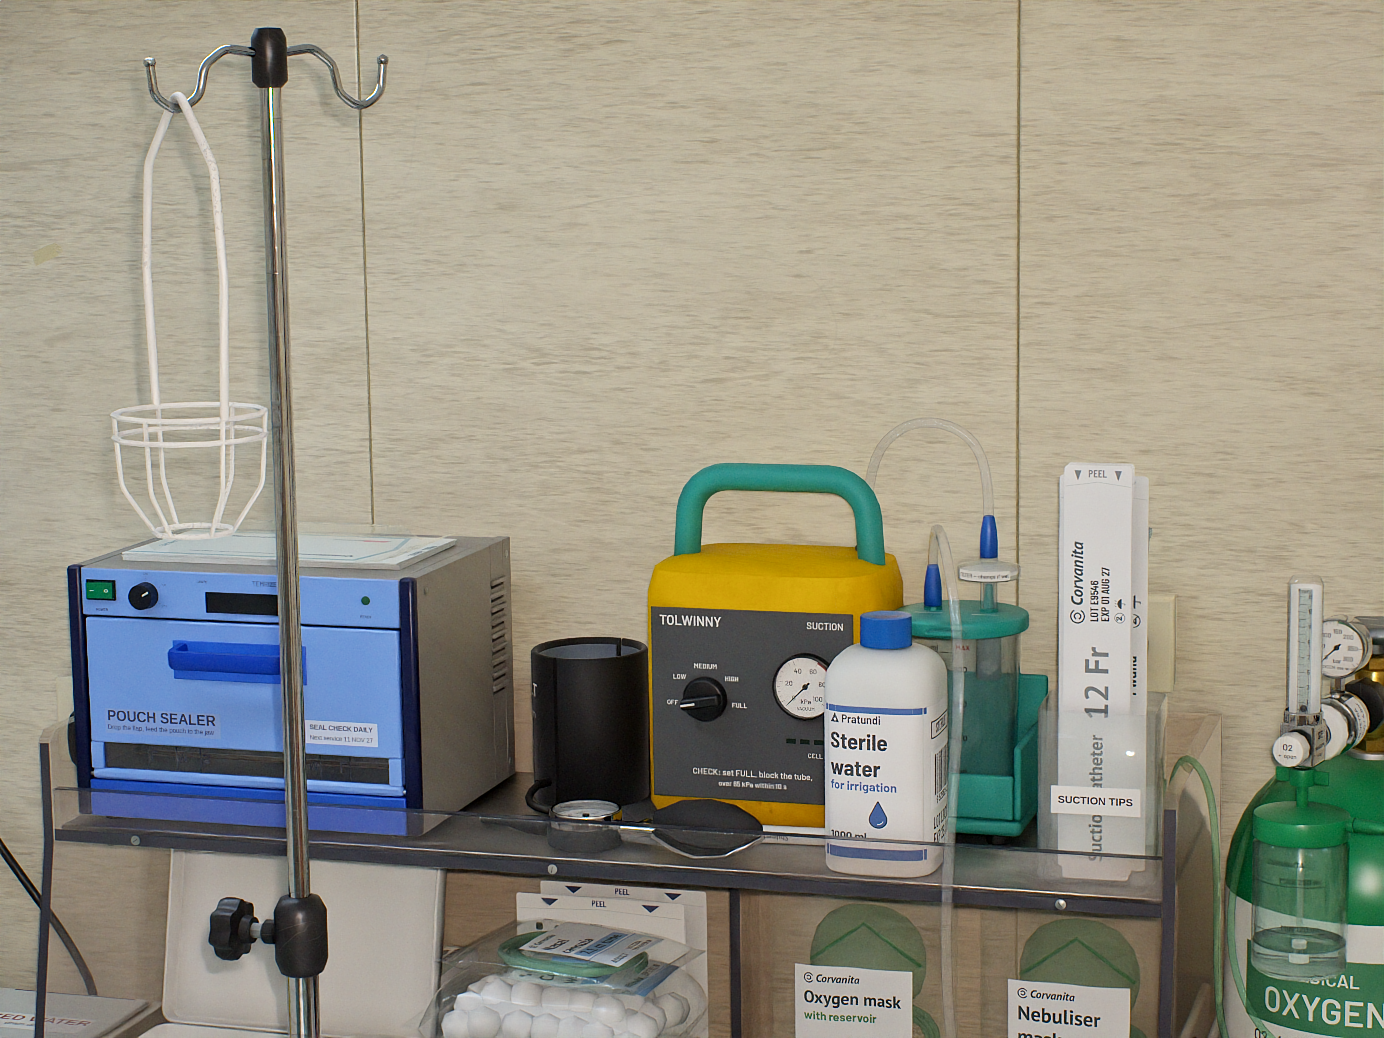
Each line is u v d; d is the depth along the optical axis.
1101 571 2.232
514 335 2.619
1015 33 2.446
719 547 2.516
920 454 2.526
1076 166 2.448
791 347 2.545
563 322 2.603
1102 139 2.438
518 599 2.657
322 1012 2.634
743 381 2.563
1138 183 2.435
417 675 2.401
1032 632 2.520
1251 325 2.426
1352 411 2.412
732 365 2.563
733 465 2.467
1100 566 2.232
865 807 2.290
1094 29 2.426
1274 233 2.409
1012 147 2.462
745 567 2.419
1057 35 2.436
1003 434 2.501
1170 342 2.447
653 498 2.604
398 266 2.642
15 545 2.802
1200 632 2.477
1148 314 2.449
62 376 2.759
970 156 2.473
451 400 2.647
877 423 2.533
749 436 2.569
